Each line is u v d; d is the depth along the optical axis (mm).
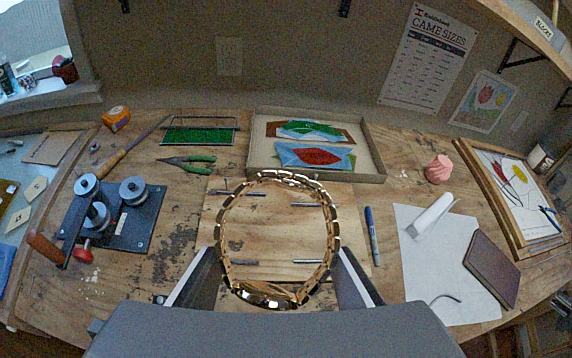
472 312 357
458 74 577
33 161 482
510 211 510
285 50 555
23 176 453
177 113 651
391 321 51
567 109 583
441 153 691
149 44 503
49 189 440
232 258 381
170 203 454
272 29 509
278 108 663
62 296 286
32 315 239
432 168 566
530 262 441
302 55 567
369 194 533
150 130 576
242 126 638
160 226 418
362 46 542
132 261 363
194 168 502
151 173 496
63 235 349
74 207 394
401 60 561
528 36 278
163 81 597
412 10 445
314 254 403
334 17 484
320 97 671
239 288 104
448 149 715
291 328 51
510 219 489
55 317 257
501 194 551
